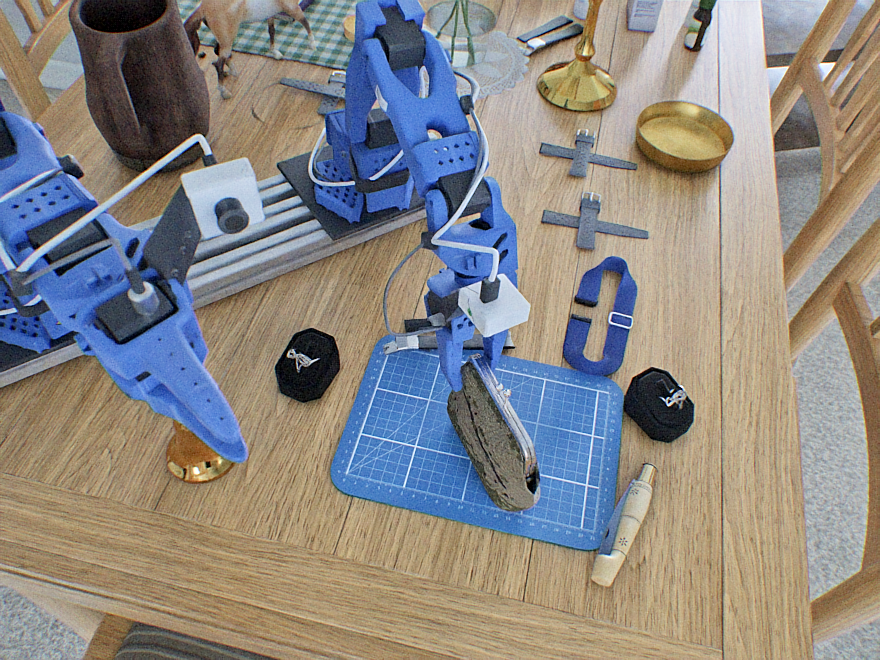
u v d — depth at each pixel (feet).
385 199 2.453
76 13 2.495
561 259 2.678
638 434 2.234
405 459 2.136
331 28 3.556
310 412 2.228
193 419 1.208
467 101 1.866
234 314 2.449
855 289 3.156
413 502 2.054
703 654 1.844
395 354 2.367
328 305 2.492
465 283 1.905
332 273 2.583
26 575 1.952
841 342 5.737
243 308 2.466
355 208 2.536
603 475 2.133
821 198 3.681
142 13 2.725
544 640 1.848
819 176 6.999
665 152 2.945
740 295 2.609
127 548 1.943
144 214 2.721
